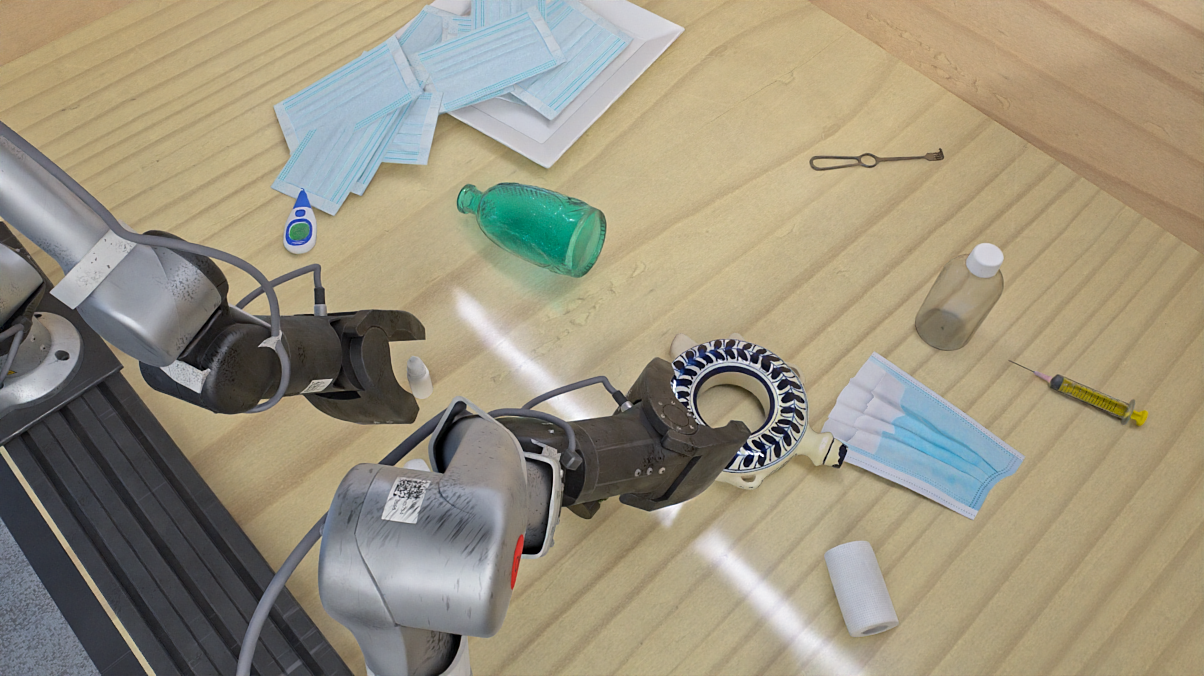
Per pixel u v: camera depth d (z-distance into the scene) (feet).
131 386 3.087
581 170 3.650
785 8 4.158
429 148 3.557
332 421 3.072
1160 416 3.121
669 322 3.290
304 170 3.581
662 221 3.524
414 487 1.243
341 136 3.598
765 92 3.885
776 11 4.147
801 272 3.409
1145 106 3.302
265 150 3.683
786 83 3.914
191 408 3.090
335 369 2.469
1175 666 2.700
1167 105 3.240
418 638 1.341
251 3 4.130
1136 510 2.947
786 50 4.018
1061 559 2.861
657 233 3.494
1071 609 2.781
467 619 1.207
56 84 3.856
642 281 3.379
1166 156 3.354
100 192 3.562
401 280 3.368
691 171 3.655
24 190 1.749
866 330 3.283
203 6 4.116
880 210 3.565
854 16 4.041
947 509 2.940
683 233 3.495
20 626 5.590
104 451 2.862
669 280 3.383
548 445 2.159
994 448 3.046
